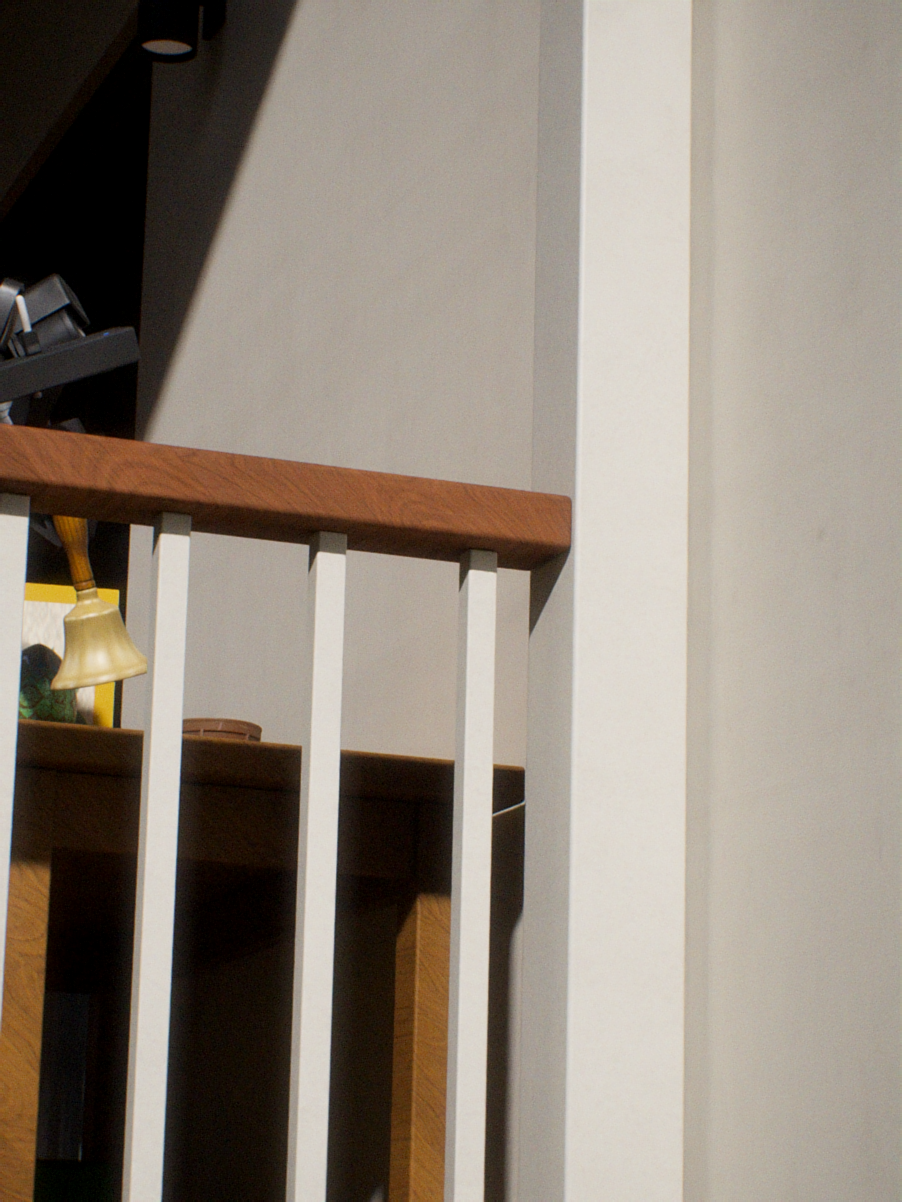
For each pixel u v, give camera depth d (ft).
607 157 7.599
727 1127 7.072
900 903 6.431
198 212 12.237
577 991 7.134
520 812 8.440
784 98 7.344
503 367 8.907
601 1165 7.070
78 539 7.914
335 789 7.143
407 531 7.253
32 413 7.865
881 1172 6.391
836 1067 6.617
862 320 6.856
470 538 7.301
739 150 7.551
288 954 10.211
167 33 12.030
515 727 8.537
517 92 9.029
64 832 7.944
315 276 10.697
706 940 7.274
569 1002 7.127
